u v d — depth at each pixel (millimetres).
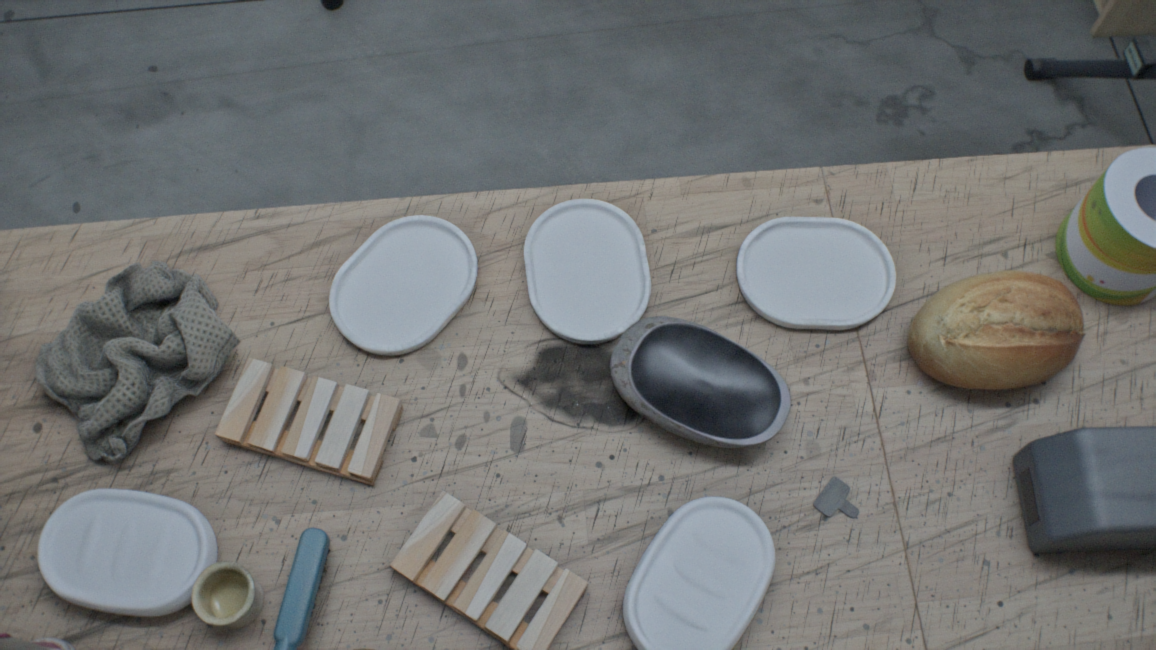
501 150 2056
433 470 850
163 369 871
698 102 2107
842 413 871
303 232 943
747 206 956
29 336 899
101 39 2176
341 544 824
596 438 862
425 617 800
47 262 930
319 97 2111
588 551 822
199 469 849
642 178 2030
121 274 890
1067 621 798
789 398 837
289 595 769
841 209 955
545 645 772
